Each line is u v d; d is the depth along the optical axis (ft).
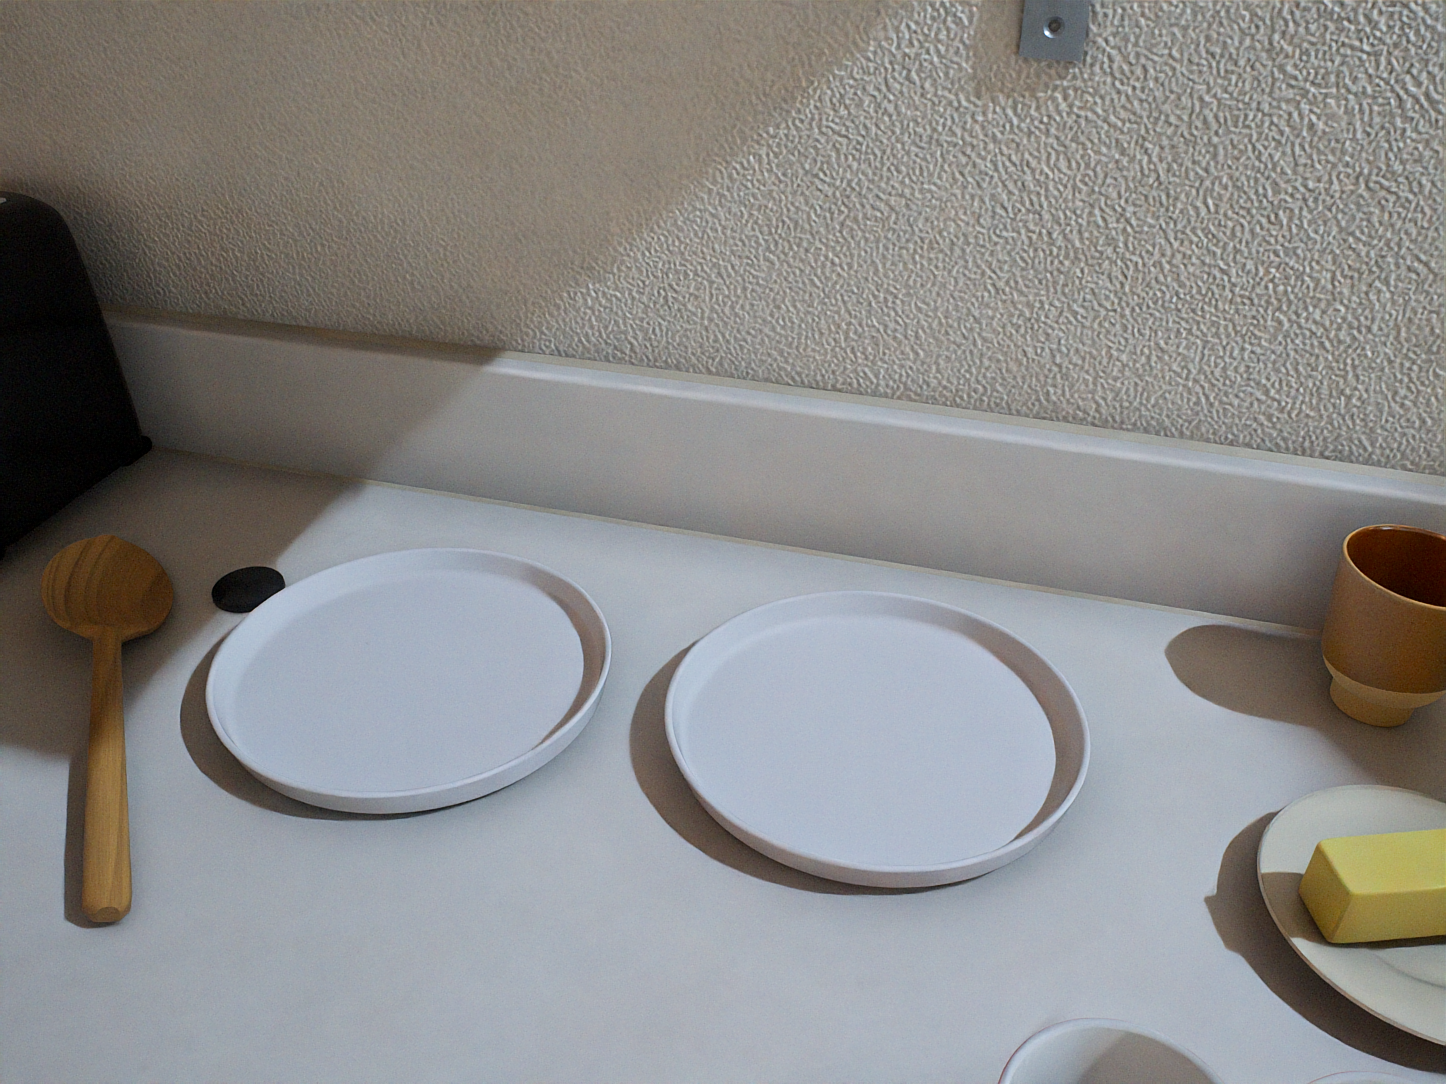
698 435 2.385
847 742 1.943
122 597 2.255
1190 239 2.002
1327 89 1.822
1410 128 1.817
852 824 1.787
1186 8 1.818
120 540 2.352
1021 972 1.587
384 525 2.526
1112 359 2.150
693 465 2.425
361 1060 1.457
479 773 1.866
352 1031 1.492
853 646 2.159
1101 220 2.026
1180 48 1.850
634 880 1.718
